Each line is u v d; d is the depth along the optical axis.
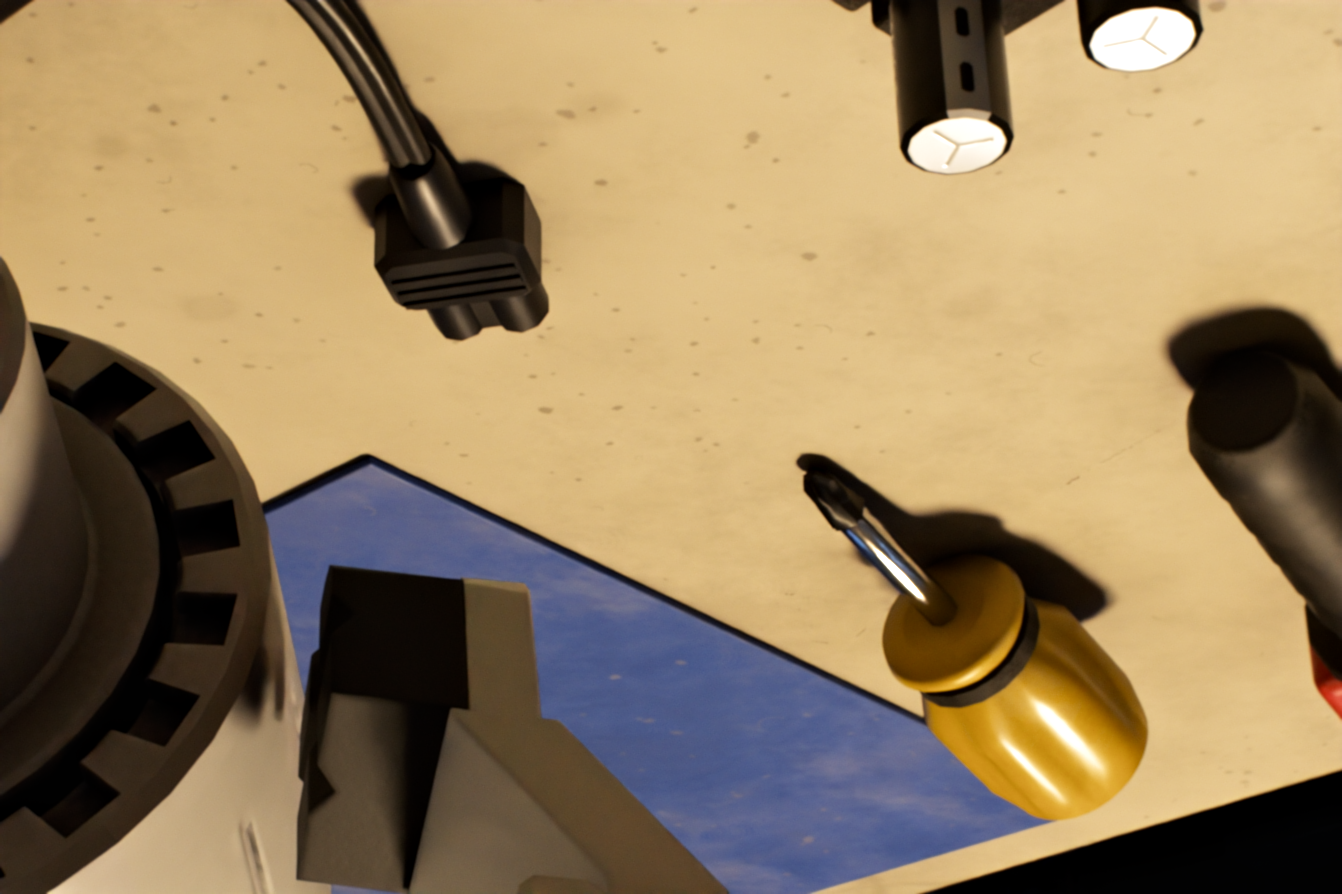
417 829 0.190
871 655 0.525
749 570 0.491
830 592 0.500
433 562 0.484
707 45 0.352
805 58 0.355
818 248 0.396
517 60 0.355
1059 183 0.381
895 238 0.393
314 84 0.360
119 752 0.187
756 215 0.388
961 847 0.615
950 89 0.304
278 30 0.349
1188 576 0.494
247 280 0.403
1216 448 0.414
